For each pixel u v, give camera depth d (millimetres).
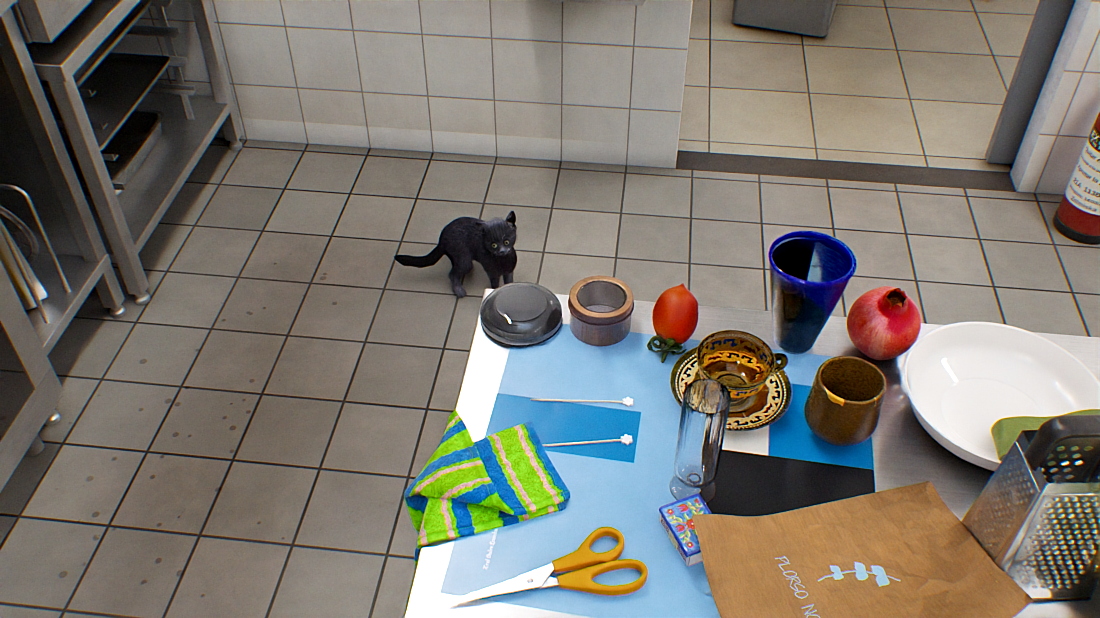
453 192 2983
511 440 1120
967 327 1202
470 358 1232
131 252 2526
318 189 2997
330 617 1972
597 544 1037
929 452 1123
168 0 2704
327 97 3045
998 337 1203
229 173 3058
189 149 2852
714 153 3126
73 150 2502
